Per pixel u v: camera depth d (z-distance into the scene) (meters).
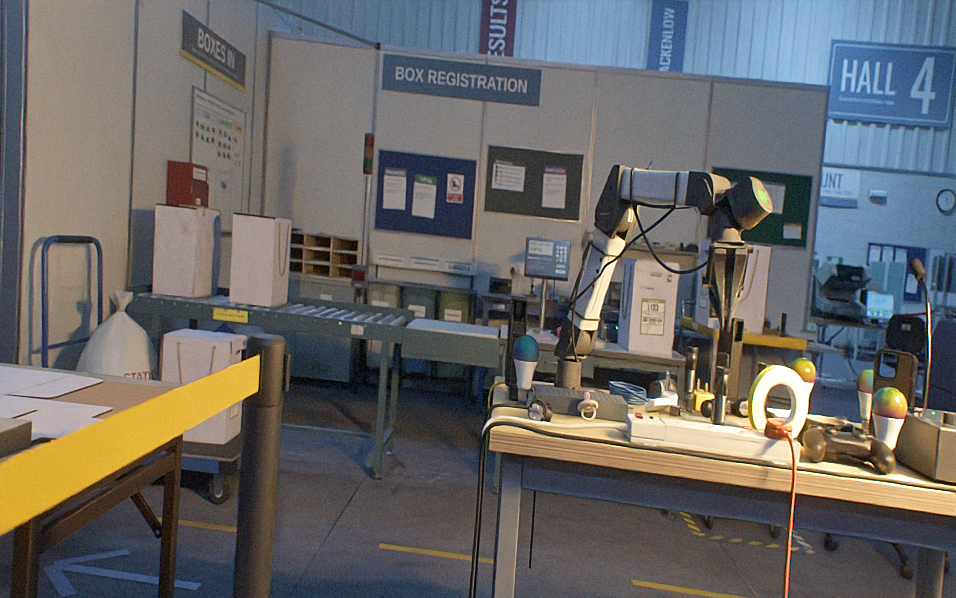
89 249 4.223
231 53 6.000
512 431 1.410
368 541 3.407
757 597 3.326
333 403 6.011
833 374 12.054
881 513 1.405
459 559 3.322
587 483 1.433
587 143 6.749
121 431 0.805
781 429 1.410
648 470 1.390
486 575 3.195
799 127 6.640
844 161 16.220
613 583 3.273
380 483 4.206
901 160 16.145
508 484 1.437
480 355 4.199
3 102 3.595
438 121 6.814
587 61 16.376
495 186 6.797
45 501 0.682
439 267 6.817
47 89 3.770
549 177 6.765
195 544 3.204
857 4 16.010
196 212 4.373
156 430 0.886
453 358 4.208
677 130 6.699
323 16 16.686
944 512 1.365
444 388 6.936
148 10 4.696
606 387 4.862
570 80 6.729
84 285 4.200
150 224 4.895
